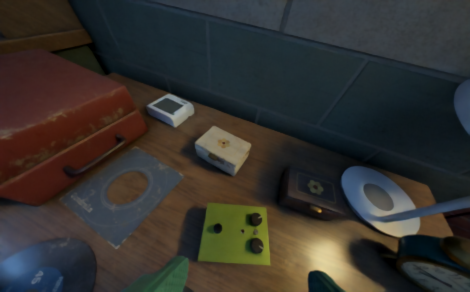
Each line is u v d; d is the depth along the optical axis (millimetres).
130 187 324
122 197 308
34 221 264
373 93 340
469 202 213
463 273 194
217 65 441
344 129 429
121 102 323
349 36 289
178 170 364
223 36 378
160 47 473
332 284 85
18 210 272
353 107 378
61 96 269
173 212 302
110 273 233
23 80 286
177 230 282
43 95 265
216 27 370
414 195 402
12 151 215
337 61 324
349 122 409
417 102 321
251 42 363
